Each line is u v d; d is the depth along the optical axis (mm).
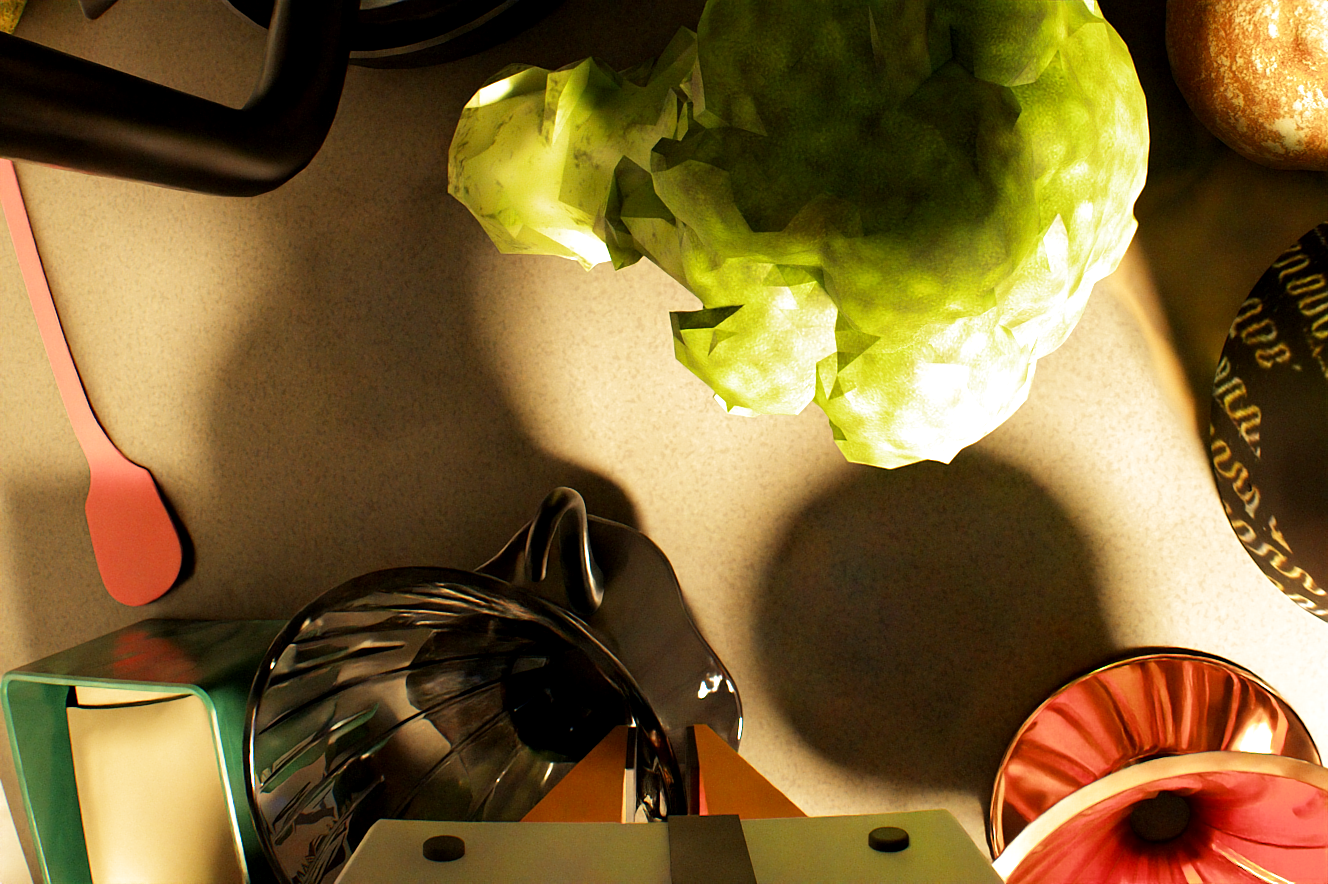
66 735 301
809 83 177
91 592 355
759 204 180
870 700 311
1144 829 296
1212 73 272
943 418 208
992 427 260
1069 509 305
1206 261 303
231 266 352
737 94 180
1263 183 302
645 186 254
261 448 346
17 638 360
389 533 337
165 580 345
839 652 313
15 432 364
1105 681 297
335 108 284
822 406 212
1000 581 307
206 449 350
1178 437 302
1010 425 309
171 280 356
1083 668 302
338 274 345
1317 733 290
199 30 359
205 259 354
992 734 305
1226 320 301
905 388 202
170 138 220
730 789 204
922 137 183
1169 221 306
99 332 360
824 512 316
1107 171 212
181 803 281
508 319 335
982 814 304
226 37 357
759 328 204
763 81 177
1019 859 219
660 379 326
